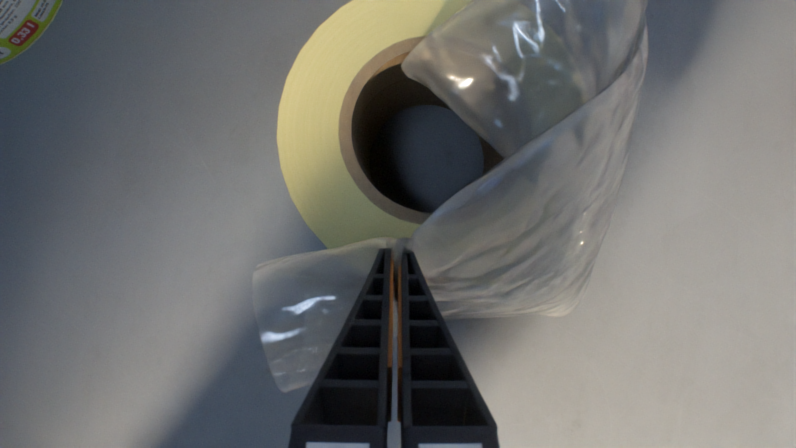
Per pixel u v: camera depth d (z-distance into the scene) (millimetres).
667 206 320
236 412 317
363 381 113
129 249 322
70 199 324
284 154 219
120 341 320
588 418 315
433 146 323
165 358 319
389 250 166
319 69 220
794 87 322
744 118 321
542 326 317
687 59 323
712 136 321
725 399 314
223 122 325
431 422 119
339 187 218
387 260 160
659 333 316
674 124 322
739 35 324
